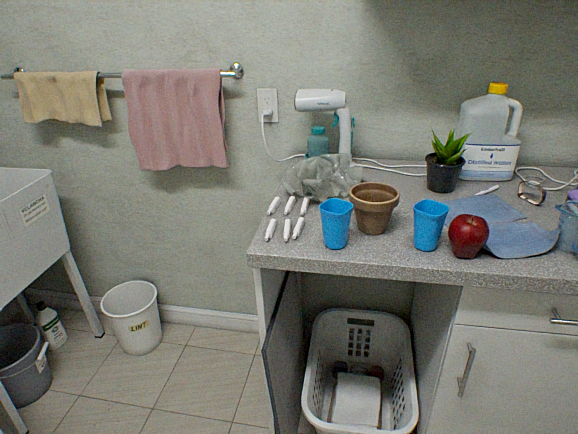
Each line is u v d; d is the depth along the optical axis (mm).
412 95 1245
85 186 1663
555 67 1130
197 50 1298
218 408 1556
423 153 1330
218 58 1298
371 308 1704
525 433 1077
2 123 1582
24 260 1396
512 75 1162
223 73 1246
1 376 1448
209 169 1512
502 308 884
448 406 1077
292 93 1311
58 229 1549
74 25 1329
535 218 980
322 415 1512
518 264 821
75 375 1707
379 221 904
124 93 1421
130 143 1519
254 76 1306
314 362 1458
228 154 1466
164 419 1519
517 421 1058
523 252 850
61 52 1386
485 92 1200
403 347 1507
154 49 1322
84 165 1610
